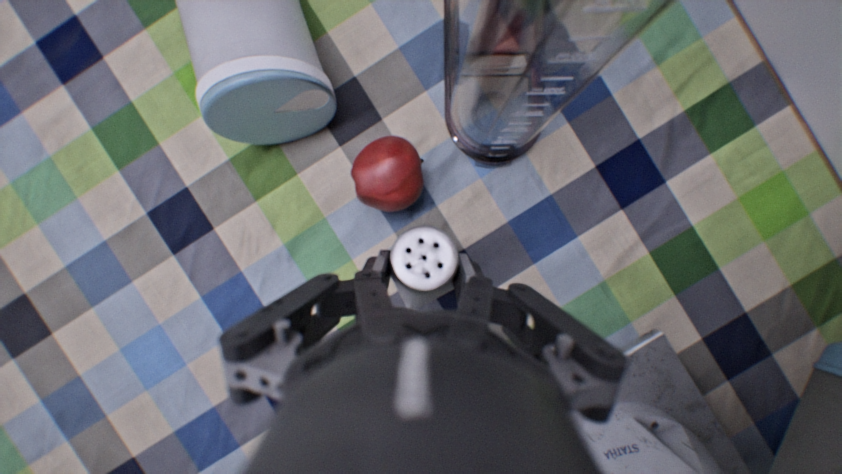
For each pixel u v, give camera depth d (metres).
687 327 0.311
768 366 0.311
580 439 0.051
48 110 0.314
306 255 0.315
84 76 0.313
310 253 0.314
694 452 0.249
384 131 0.309
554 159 0.308
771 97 0.303
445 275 0.165
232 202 0.314
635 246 0.309
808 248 0.306
